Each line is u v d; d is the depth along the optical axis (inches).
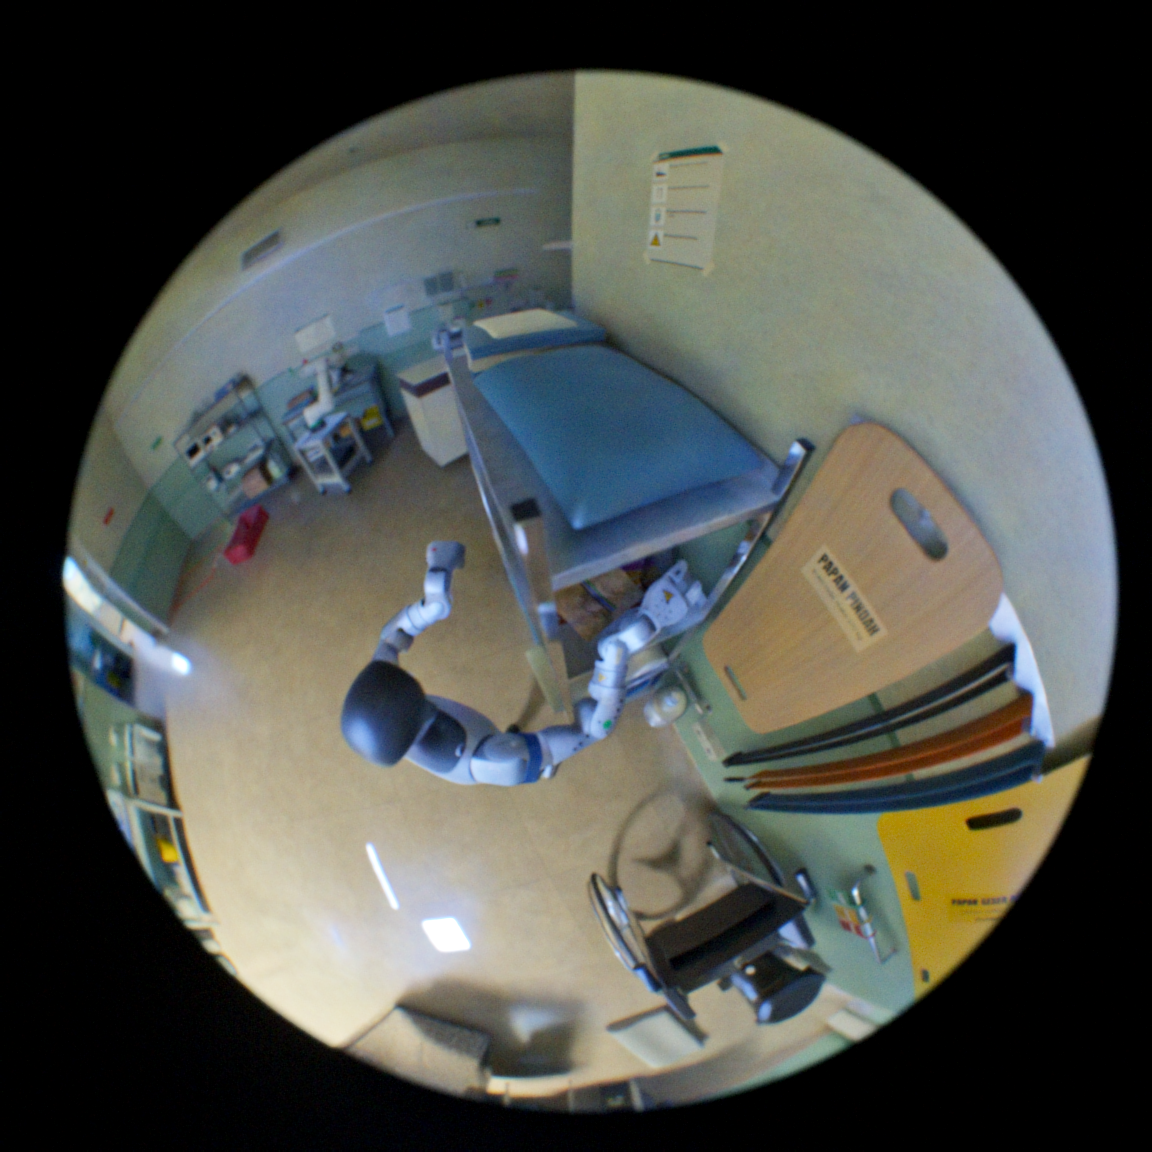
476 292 90.70
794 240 7.62
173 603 66.05
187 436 52.13
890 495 10.47
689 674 44.21
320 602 72.70
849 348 9.75
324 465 86.65
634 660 44.85
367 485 97.39
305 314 58.63
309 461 98.14
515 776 18.68
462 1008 22.29
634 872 45.43
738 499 17.35
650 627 23.62
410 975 25.83
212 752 43.34
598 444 13.90
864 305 7.33
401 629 25.99
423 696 14.51
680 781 54.94
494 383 18.99
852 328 8.84
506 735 19.99
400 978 24.43
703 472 15.37
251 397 68.38
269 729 52.52
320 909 30.24
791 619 19.81
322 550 82.24
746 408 18.74
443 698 22.36
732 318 15.27
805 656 19.33
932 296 3.67
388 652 23.71
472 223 61.48
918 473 8.57
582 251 23.54
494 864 45.36
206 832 27.15
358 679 13.33
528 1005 25.58
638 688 54.26
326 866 37.85
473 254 74.67
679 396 16.38
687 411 15.57
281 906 25.74
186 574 76.90
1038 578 4.01
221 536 88.66
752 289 12.45
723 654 29.48
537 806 52.23
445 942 33.65
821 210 4.68
